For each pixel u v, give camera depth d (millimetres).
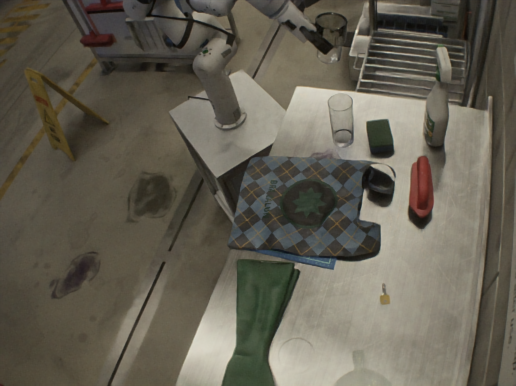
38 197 2578
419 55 1852
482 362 675
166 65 3042
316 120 1259
